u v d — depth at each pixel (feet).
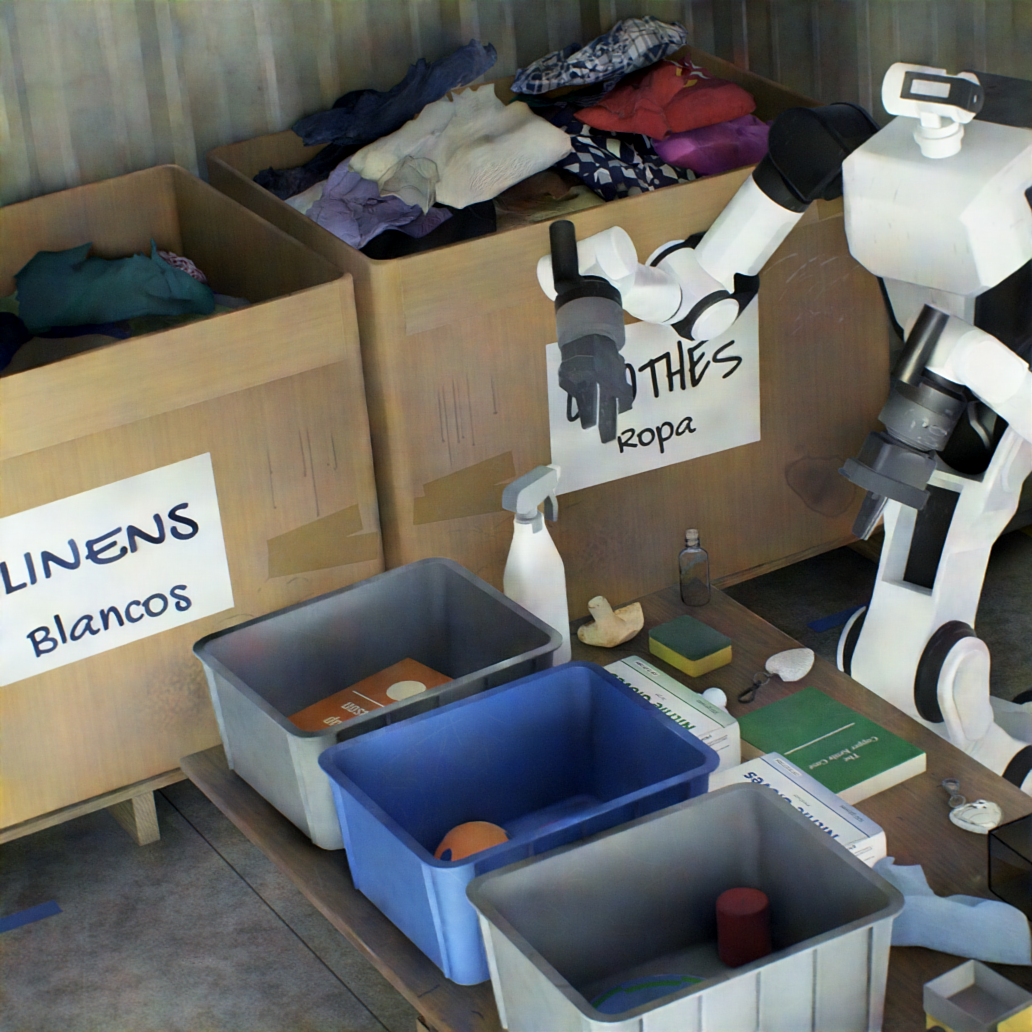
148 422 14.877
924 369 11.455
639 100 16.493
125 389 14.714
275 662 11.500
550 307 15.928
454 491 16.052
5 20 16.443
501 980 9.646
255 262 16.317
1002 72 20.426
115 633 15.214
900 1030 9.618
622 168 16.465
